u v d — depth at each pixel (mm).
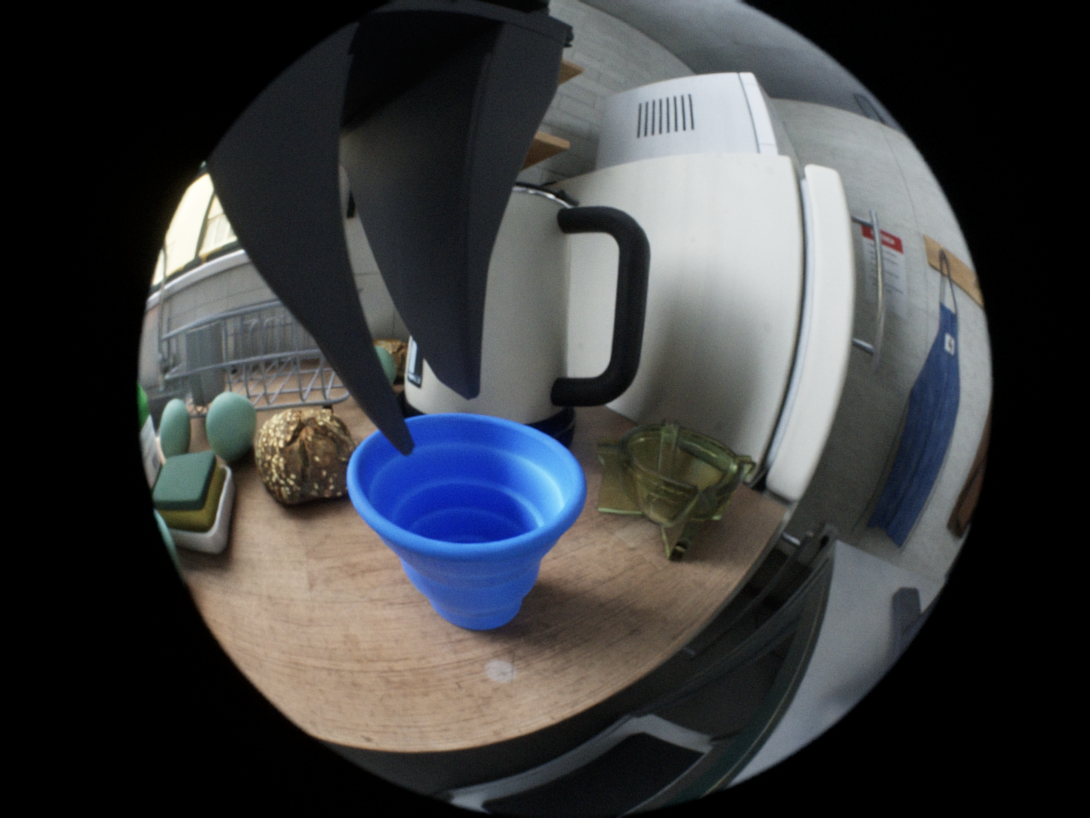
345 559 106
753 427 254
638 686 559
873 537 434
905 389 391
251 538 70
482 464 129
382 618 83
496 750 239
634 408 381
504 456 129
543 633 102
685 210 283
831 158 388
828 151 379
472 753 199
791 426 219
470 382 59
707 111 241
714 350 285
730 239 247
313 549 99
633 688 552
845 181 391
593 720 415
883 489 448
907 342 365
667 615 114
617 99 361
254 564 56
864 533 482
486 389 217
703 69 559
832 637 66
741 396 264
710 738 185
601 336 418
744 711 287
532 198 195
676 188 284
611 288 394
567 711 58
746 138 218
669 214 302
